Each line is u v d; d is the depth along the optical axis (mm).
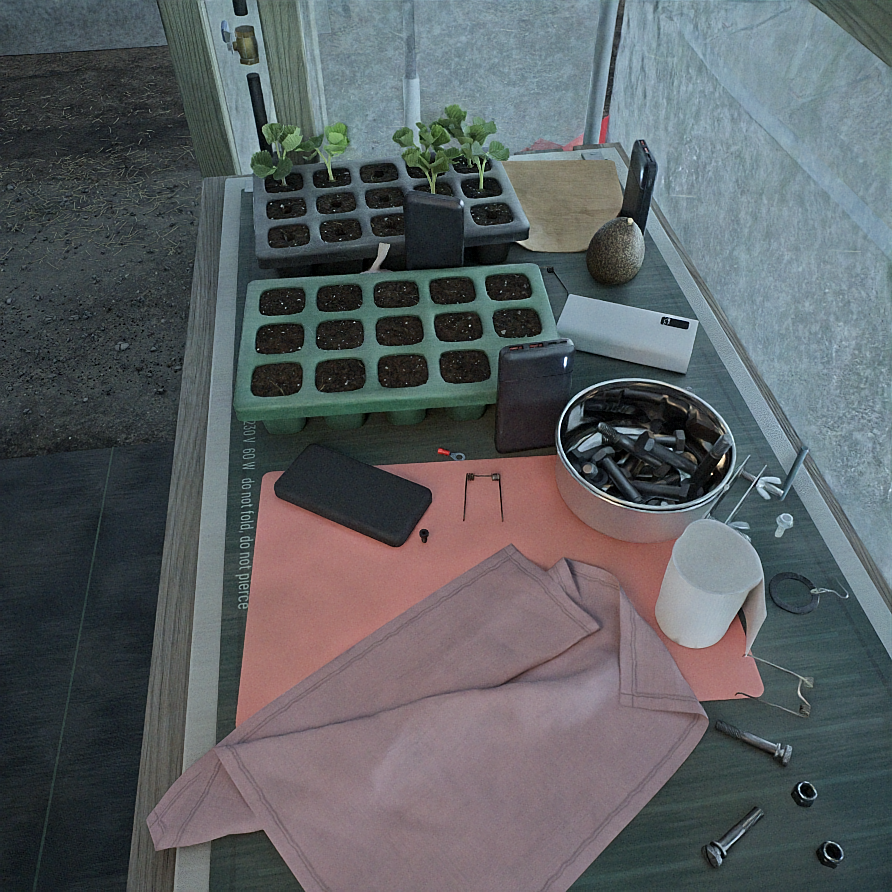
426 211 874
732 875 538
